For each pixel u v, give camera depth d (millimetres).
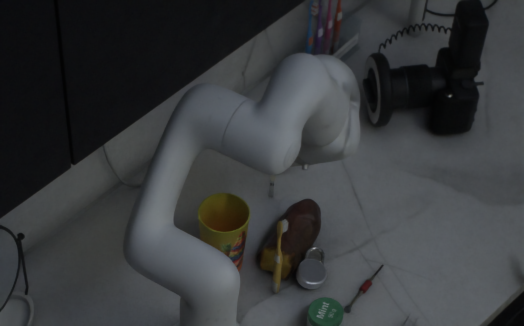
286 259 2053
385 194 2188
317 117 1735
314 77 1675
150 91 1438
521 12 2446
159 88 1448
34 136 1330
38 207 2065
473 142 2256
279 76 1683
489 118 2289
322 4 2227
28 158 1345
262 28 1533
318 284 2048
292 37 2337
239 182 2204
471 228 2146
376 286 2077
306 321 2038
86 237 2136
